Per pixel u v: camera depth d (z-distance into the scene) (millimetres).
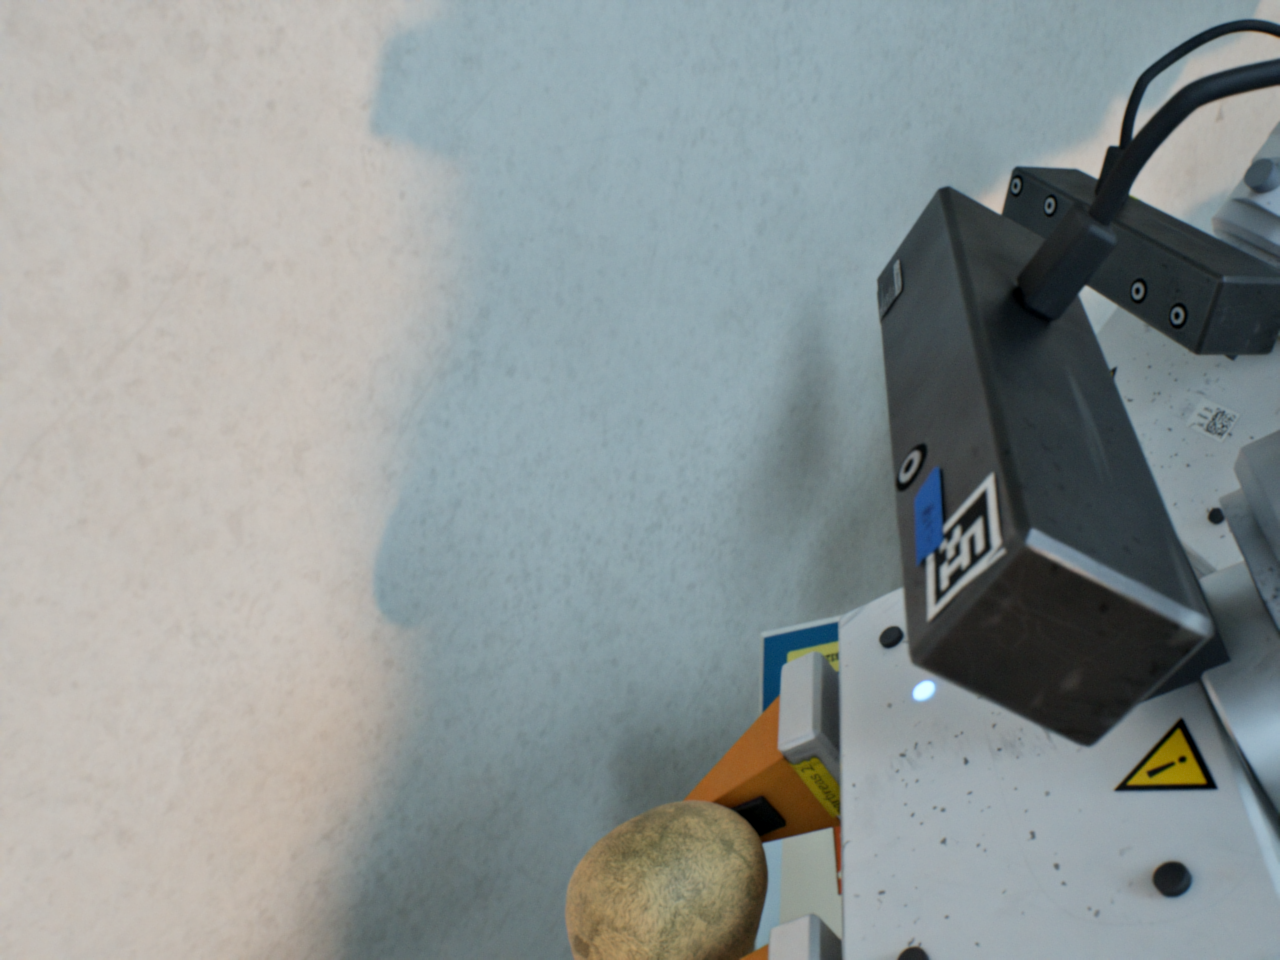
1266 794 213
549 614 499
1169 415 475
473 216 410
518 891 536
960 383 190
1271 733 211
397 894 475
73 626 340
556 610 502
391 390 404
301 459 384
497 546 464
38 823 348
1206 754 215
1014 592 153
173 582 360
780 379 584
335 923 453
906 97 602
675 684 588
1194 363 475
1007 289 216
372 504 411
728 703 632
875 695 284
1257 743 212
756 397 573
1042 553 150
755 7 493
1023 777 238
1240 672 216
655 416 517
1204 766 213
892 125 599
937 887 231
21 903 351
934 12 600
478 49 392
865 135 583
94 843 364
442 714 466
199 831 393
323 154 359
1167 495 463
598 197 454
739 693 638
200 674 377
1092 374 203
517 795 516
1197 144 956
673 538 552
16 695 332
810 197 561
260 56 336
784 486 615
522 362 447
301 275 365
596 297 468
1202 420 461
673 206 488
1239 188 456
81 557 336
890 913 233
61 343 315
